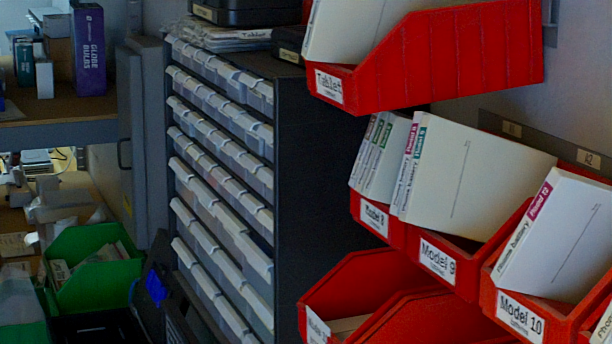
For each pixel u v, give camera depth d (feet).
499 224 2.364
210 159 3.948
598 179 2.302
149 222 6.992
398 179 2.320
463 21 2.389
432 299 2.516
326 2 2.323
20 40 9.335
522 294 1.934
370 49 2.440
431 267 2.332
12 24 14.572
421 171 2.256
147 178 6.898
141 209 7.008
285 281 3.162
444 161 2.282
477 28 2.409
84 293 7.091
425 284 2.939
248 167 3.328
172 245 4.686
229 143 3.589
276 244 3.115
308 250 3.162
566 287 1.925
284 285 3.164
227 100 3.620
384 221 2.569
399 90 2.374
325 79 2.491
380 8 2.383
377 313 2.522
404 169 2.307
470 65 2.431
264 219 3.226
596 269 1.925
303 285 3.191
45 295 7.200
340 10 2.348
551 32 2.490
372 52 2.314
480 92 2.464
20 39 9.438
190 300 4.417
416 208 2.255
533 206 1.824
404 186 2.292
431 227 2.277
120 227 7.903
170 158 4.610
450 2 2.442
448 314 2.550
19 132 7.550
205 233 4.133
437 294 2.518
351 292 2.846
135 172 6.915
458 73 2.414
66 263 7.953
